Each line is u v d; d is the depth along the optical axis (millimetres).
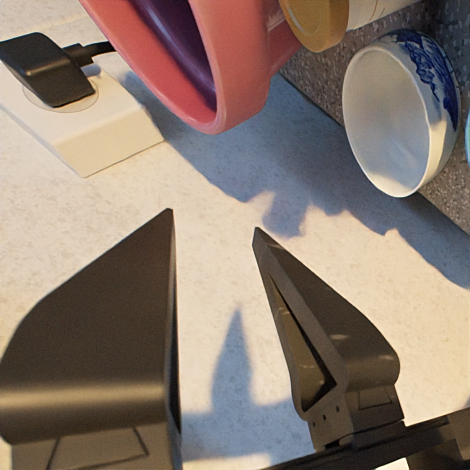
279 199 276
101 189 240
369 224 292
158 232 75
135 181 248
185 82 186
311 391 108
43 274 214
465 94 177
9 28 258
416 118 200
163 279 65
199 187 260
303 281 90
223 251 250
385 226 296
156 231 75
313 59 223
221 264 247
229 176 270
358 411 79
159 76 180
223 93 143
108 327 51
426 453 113
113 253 63
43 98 209
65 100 217
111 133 232
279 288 96
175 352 81
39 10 269
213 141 275
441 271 297
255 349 235
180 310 230
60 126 215
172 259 77
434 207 317
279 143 292
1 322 201
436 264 298
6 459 183
